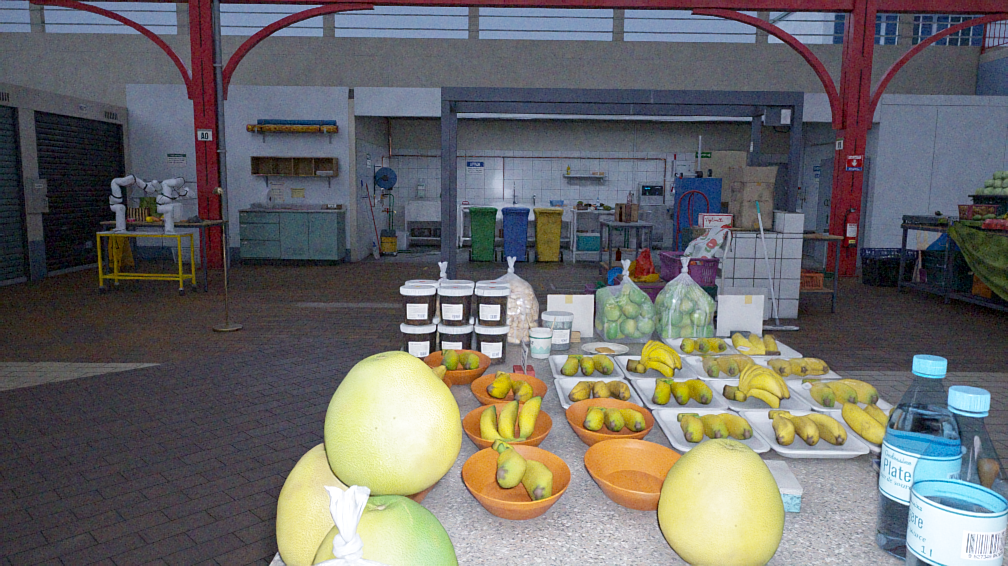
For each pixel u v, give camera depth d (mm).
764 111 7463
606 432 1212
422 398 674
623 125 14413
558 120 14148
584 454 1122
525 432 1122
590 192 14588
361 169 11609
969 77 15596
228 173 11139
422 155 14436
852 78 9868
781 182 14135
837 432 1122
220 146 9990
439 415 679
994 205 7660
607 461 1051
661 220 14113
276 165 11046
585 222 14671
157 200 7738
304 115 11025
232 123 11035
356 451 661
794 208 6790
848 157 10011
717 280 6820
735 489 751
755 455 786
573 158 14491
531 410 1168
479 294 1650
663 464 1034
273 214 10624
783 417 1190
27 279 8759
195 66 9793
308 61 15458
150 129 11039
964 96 11048
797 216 6741
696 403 1382
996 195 7871
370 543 602
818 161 13028
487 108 7689
